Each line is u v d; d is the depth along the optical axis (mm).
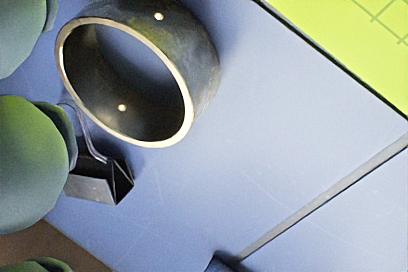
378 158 212
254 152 239
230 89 222
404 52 175
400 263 242
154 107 244
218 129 240
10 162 95
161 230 314
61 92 274
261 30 198
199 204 282
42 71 270
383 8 169
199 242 304
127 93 246
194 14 207
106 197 282
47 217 368
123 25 193
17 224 100
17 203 97
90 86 237
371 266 252
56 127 111
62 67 223
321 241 257
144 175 287
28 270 108
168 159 270
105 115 237
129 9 198
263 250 282
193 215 290
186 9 205
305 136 220
